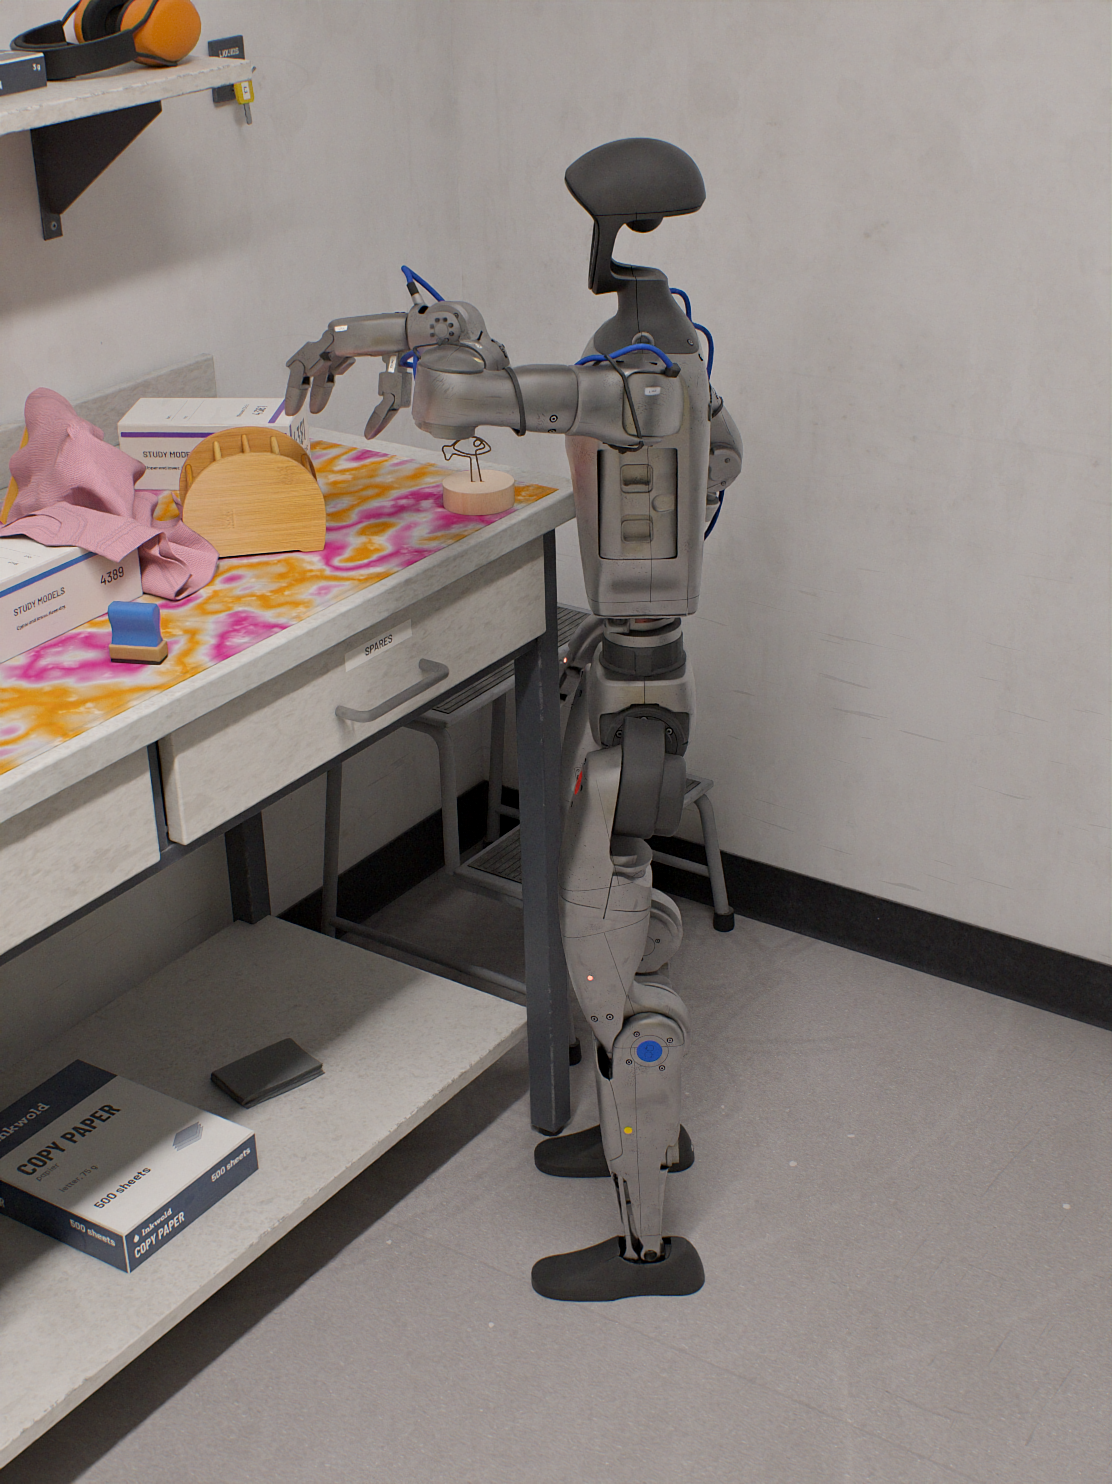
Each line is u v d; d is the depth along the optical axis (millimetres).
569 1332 2511
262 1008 2840
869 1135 2837
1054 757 2931
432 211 3108
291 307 2903
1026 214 2663
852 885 3211
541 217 3080
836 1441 2343
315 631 2127
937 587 2936
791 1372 2441
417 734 3379
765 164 2844
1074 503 2773
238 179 2762
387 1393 2428
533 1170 2789
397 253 3064
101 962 2890
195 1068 2719
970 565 2894
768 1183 2751
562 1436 2361
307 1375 2458
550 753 2607
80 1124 2524
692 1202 2721
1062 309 2683
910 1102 2900
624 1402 2406
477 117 3078
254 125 2764
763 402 2984
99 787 1946
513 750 3505
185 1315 2335
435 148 3080
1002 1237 2643
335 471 2538
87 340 2611
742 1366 2452
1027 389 2751
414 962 3254
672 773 2268
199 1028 2801
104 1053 2754
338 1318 2543
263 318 2862
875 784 3118
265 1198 2479
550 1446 2348
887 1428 2359
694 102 2869
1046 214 2649
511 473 2518
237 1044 2765
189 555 2237
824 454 2959
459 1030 2781
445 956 3082
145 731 1956
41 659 2061
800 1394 2410
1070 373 2709
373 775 3307
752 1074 2968
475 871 2996
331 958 2948
